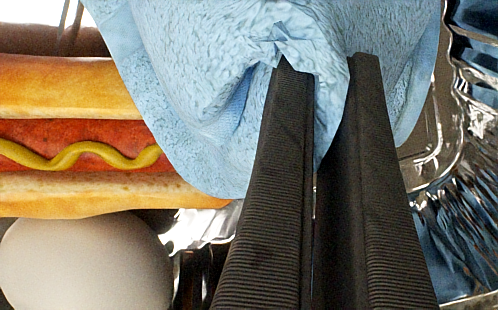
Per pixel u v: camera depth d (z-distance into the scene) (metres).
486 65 0.194
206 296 0.251
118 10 0.172
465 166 0.243
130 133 0.181
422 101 0.224
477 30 0.188
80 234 0.206
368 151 0.054
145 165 0.179
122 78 0.172
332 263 0.053
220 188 0.154
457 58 0.210
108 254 0.207
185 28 0.068
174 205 0.192
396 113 0.226
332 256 0.054
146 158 0.178
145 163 0.178
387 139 0.056
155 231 0.262
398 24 0.090
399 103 0.223
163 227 0.261
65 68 0.179
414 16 0.096
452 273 0.225
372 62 0.064
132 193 0.187
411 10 0.095
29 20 0.195
